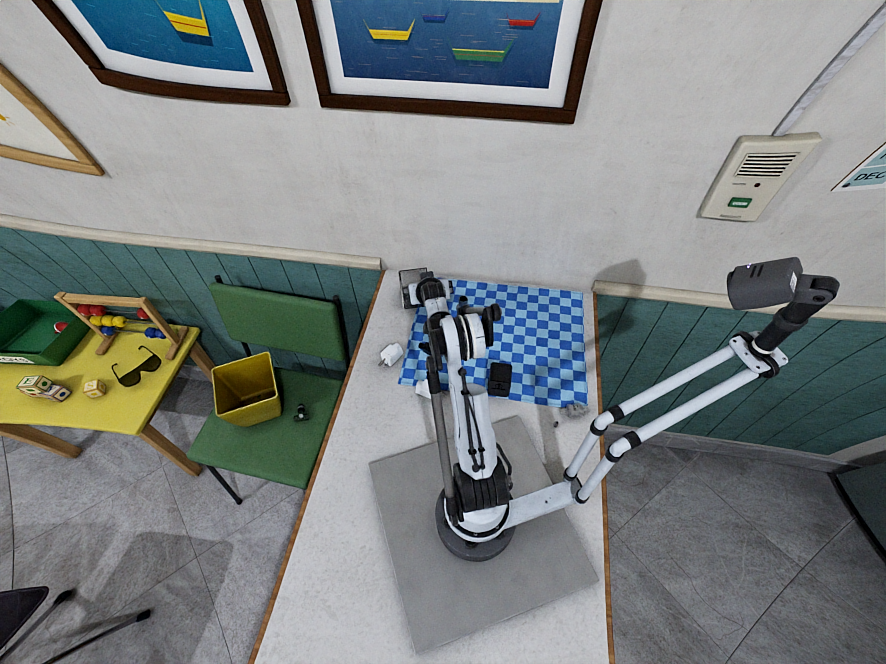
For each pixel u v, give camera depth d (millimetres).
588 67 845
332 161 1107
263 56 909
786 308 600
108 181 1281
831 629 1616
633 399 665
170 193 1277
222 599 1656
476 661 783
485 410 680
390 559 882
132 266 1572
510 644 797
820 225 1034
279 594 849
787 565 1703
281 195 1219
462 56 859
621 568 1693
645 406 1752
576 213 1111
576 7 770
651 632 1575
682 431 1858
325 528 919
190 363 2103
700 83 839
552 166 1022
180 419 2093
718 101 859
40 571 1754
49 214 1439
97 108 1105
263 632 815
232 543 1769
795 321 597
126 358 1692
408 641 802
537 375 1122
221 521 1819
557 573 845
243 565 1722
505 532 847
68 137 1171
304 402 1584
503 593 828
